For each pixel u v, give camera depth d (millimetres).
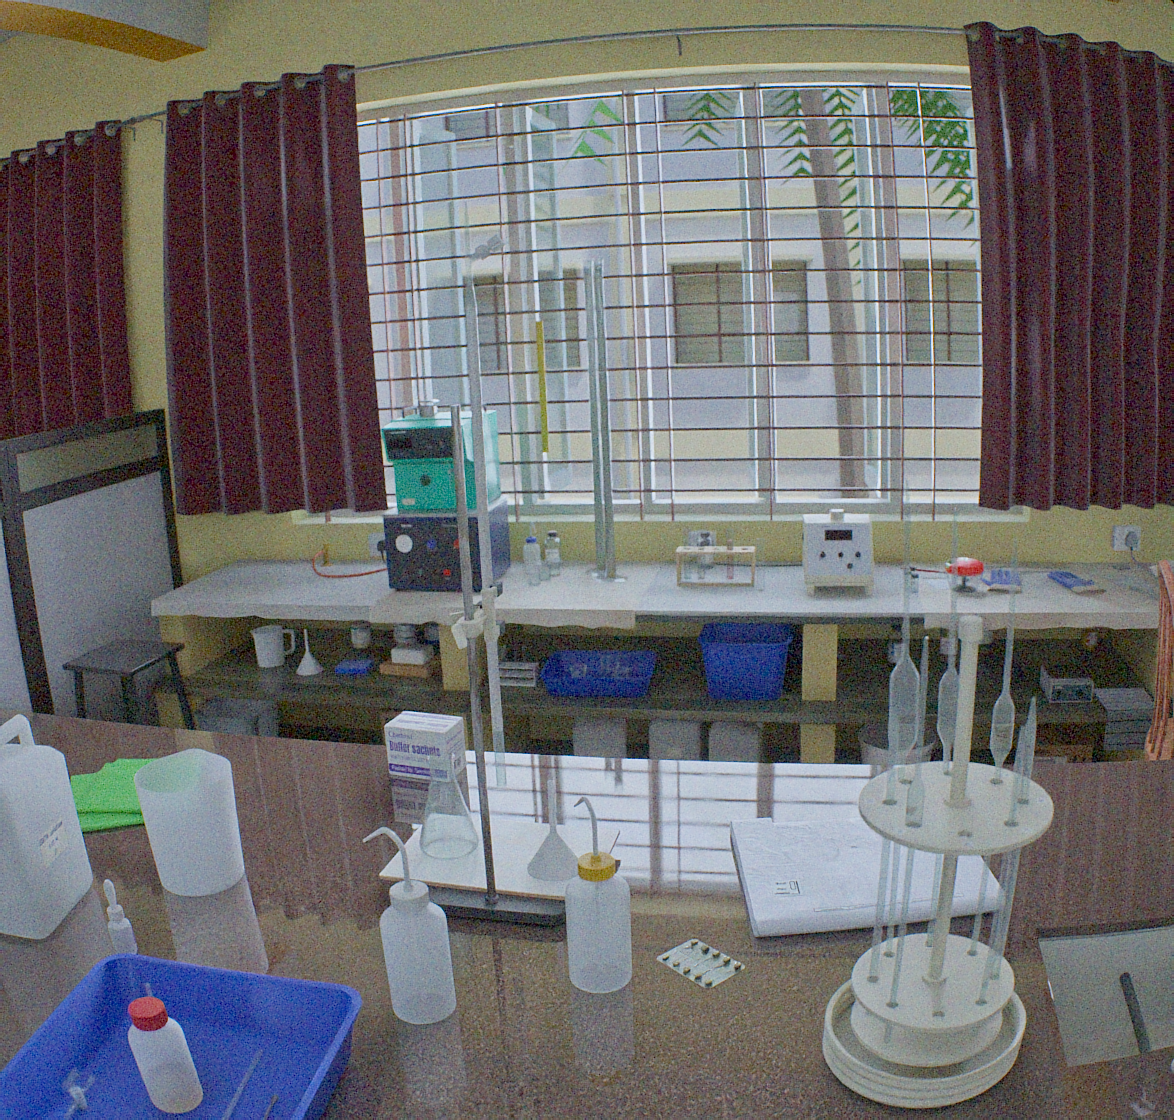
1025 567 3604
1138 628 3259
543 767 1821
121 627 4019
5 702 3300
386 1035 1092
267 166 3930
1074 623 3027
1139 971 1174
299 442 4187
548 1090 993
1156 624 2960
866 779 1686
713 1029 1080
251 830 1606
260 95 3947
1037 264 3329
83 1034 1000
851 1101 931
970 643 886
